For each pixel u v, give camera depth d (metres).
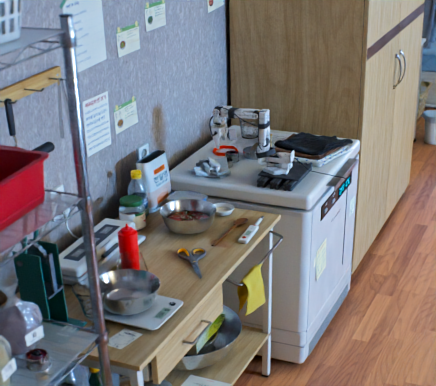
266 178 2.933
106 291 2.314
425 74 6.291
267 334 3.077
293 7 3.316
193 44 3.221
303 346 3.163
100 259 2.502
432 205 4.664
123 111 2.816
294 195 2.870
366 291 3.789
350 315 3.599
